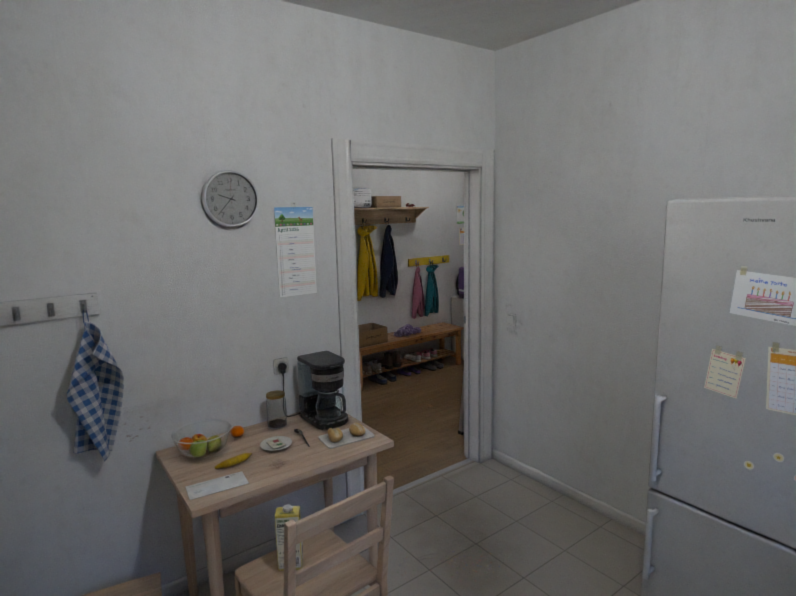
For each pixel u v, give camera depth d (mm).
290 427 2532
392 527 2937
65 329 2059
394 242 5613
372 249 5326
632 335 2745
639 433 2779
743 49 2185
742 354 1711
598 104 2744
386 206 5231
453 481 3417
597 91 2740
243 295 2480
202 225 2325
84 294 2068
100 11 1997
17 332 1966
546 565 2598
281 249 2561
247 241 2458
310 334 2724
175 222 2255
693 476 1892
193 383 2389
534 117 3084
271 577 1913
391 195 5513
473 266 3456
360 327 5408
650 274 2626
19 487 2032
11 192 1903
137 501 2305
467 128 3205
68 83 1965
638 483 2820
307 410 2594
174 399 2347
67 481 2130
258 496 2045
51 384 2054
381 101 2808
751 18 2149
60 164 1982
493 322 3560
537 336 3264
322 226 2688
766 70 2129
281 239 2554
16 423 2000
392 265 5452
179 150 2229
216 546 1964
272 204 2510
